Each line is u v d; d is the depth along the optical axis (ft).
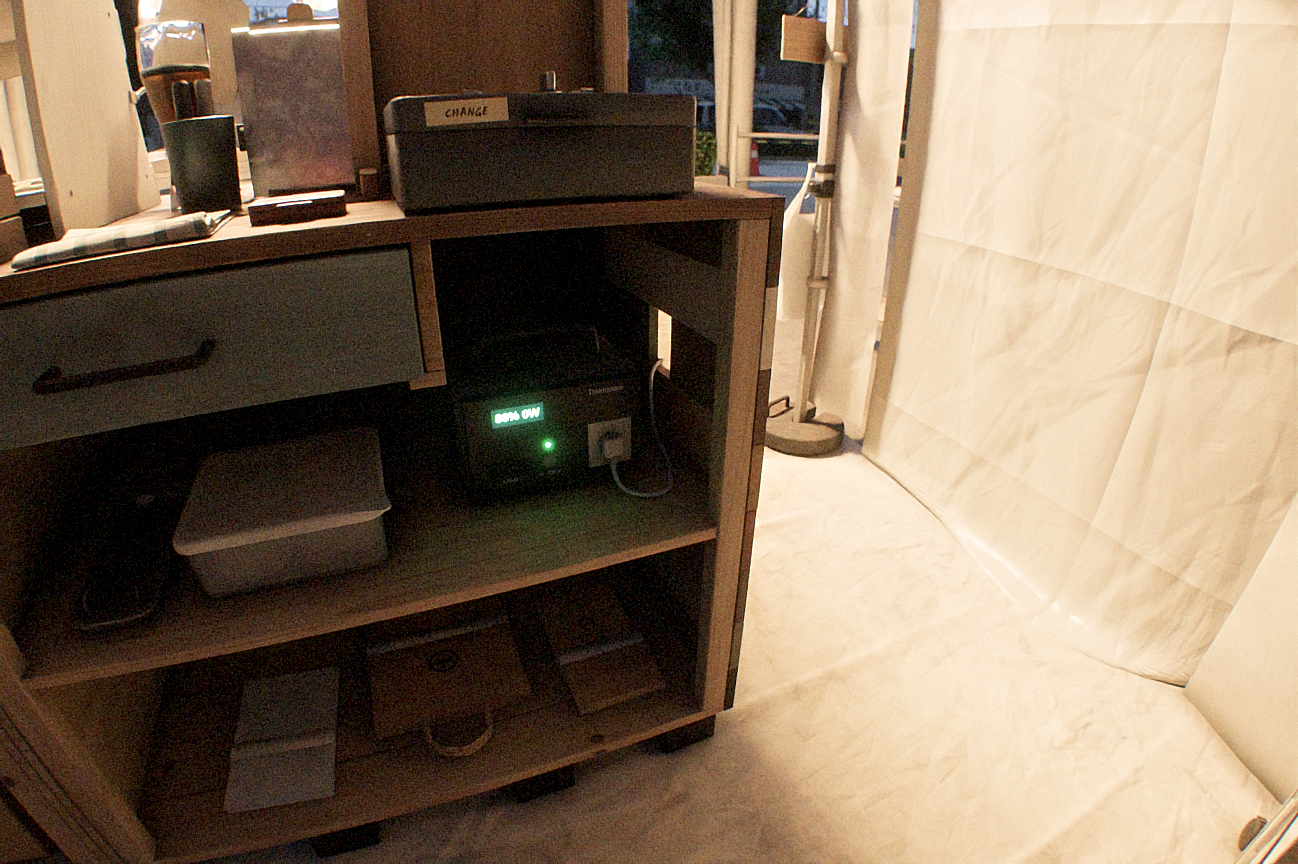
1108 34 2.817
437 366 1.751
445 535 2.307
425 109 1.422
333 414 3.271
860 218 4.749
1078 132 3.142
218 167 1.830
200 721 2.626
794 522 4.639
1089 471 3.439
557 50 2.285
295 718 2.659
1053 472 3.698
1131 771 2.566
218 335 1.428
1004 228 3.756
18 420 1.291
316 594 1.991
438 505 2.489
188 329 1.393
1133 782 2.519
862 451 5.522
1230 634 2.675
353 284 1.512
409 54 2.097
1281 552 2.409
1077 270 3.347
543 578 2.139
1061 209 3.358
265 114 2.062
